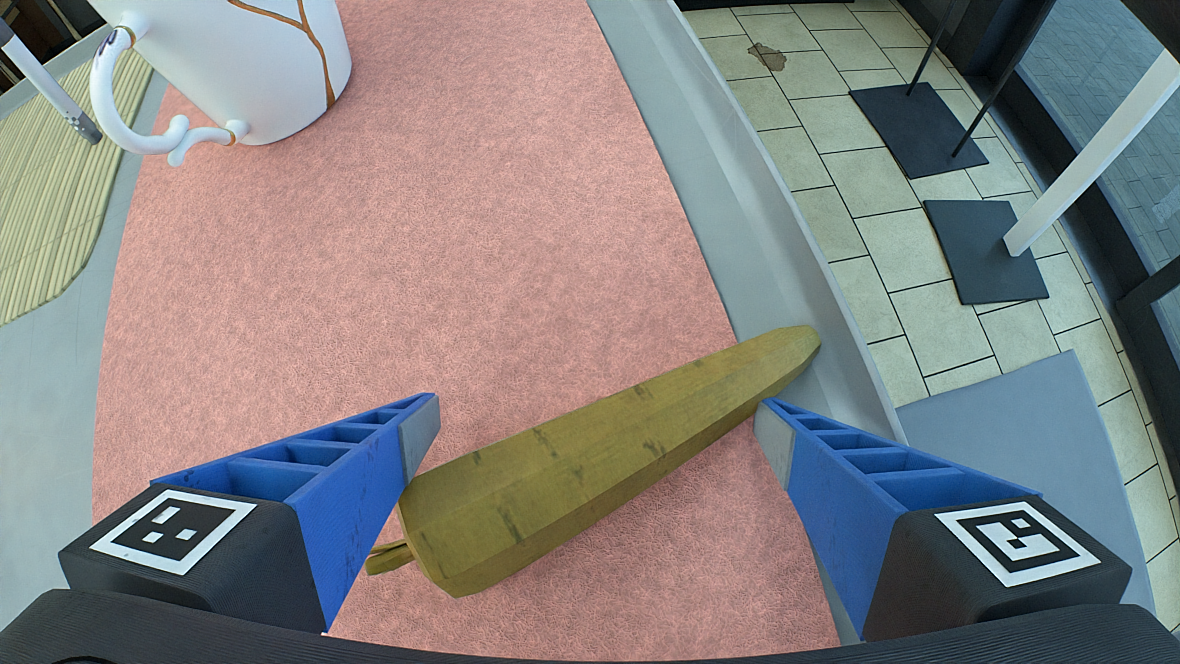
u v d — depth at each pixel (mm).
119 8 116
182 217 192
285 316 169
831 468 92
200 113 220
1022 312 1097
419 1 240
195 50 143
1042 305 1102
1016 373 1029
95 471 148
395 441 110
